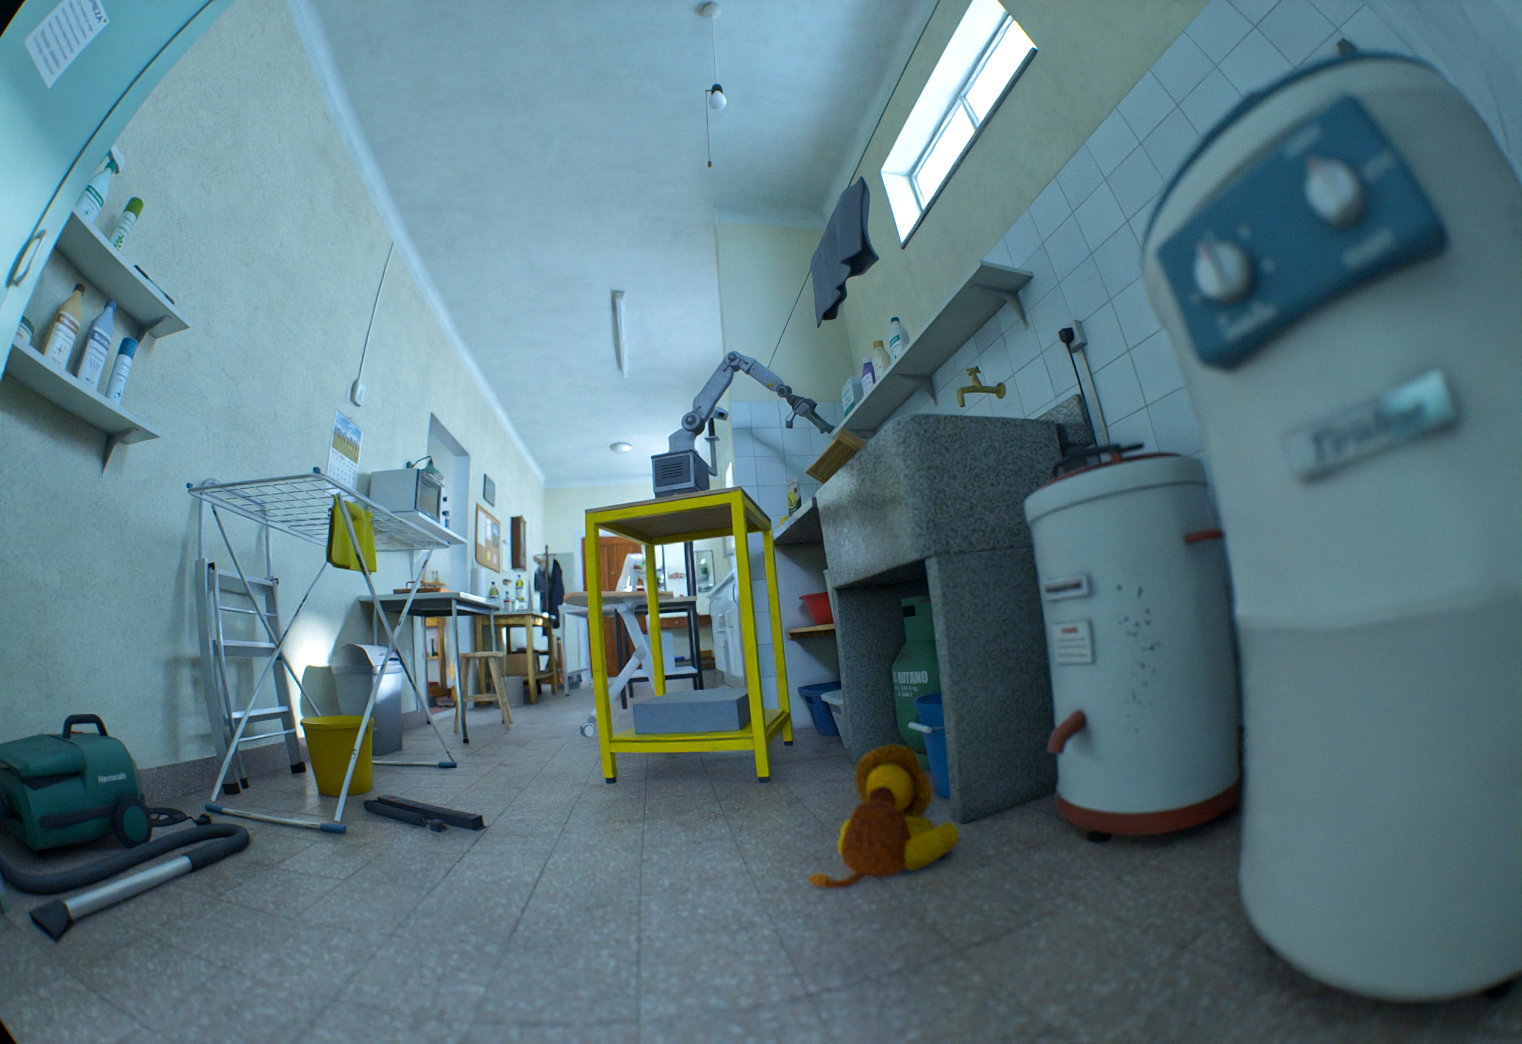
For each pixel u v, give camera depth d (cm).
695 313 399.8
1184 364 46.5
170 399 91.8
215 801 85.1
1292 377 28.7
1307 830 25.8
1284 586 32.2
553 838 104.1
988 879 70.1
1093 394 122.3
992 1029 36.0
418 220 243.7
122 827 40.4
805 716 230.3
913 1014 41.4
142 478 81.7
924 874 76.5
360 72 137.4
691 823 115.1
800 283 287.5
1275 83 21.1
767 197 284.2
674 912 71.0
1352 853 20.2
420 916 60.6
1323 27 32.4
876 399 223.6
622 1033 40.5
